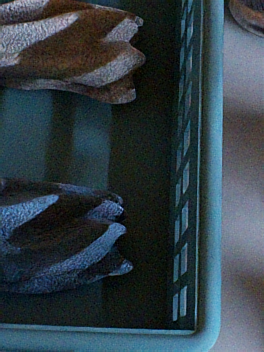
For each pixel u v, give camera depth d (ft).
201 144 2.018
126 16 2.394
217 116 2.039
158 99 2.527
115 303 2.302
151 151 2.467
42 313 2.280
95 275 2.269
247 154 2.498
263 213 2.436
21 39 2.372
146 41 2.595
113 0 2.641
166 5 2.644
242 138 2.515
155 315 2.297
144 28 2.611
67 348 1.824
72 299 2.299
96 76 2.399
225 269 2.371
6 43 2.388
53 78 2.424
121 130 2.486
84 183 2.421
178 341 1.838
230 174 2.473
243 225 2.420
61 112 2.496
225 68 2.595
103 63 2.360
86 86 2.461
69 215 2.206
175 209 2.287
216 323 1.863
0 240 2.175
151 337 1.841
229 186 2.459
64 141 2.464
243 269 2.373
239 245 2.398
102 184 2.423
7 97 2.504
